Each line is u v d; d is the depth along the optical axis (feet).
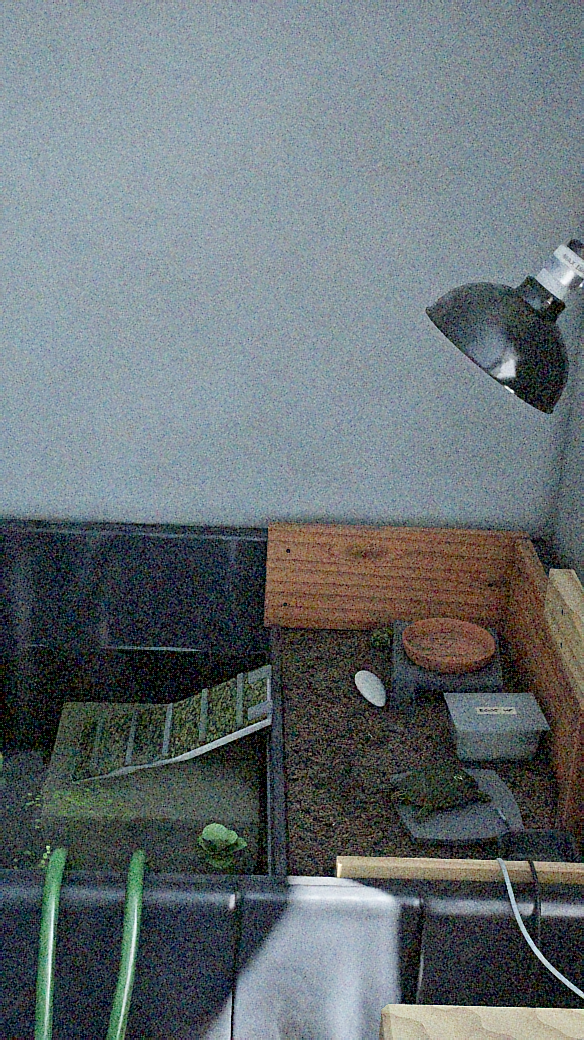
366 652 9.077
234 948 5.889
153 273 8.685
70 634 9.346
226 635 9.397
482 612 9.334
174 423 9.078
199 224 8.573
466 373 8.998
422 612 9.321
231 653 9.438
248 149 8.404
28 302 8.737
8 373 8.915
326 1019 5.931
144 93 8.261
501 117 8.372
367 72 8.249
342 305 8.798
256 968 5.913
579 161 8.487
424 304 8.811
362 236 8.630
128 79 8.228
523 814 7.513
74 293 8.722
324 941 5.848
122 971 5.581
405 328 8.869
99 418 9.051
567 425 9.143
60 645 9.385
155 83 8.241
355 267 8.705
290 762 7.851
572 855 6.924
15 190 8.463
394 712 8.372
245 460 9.193
